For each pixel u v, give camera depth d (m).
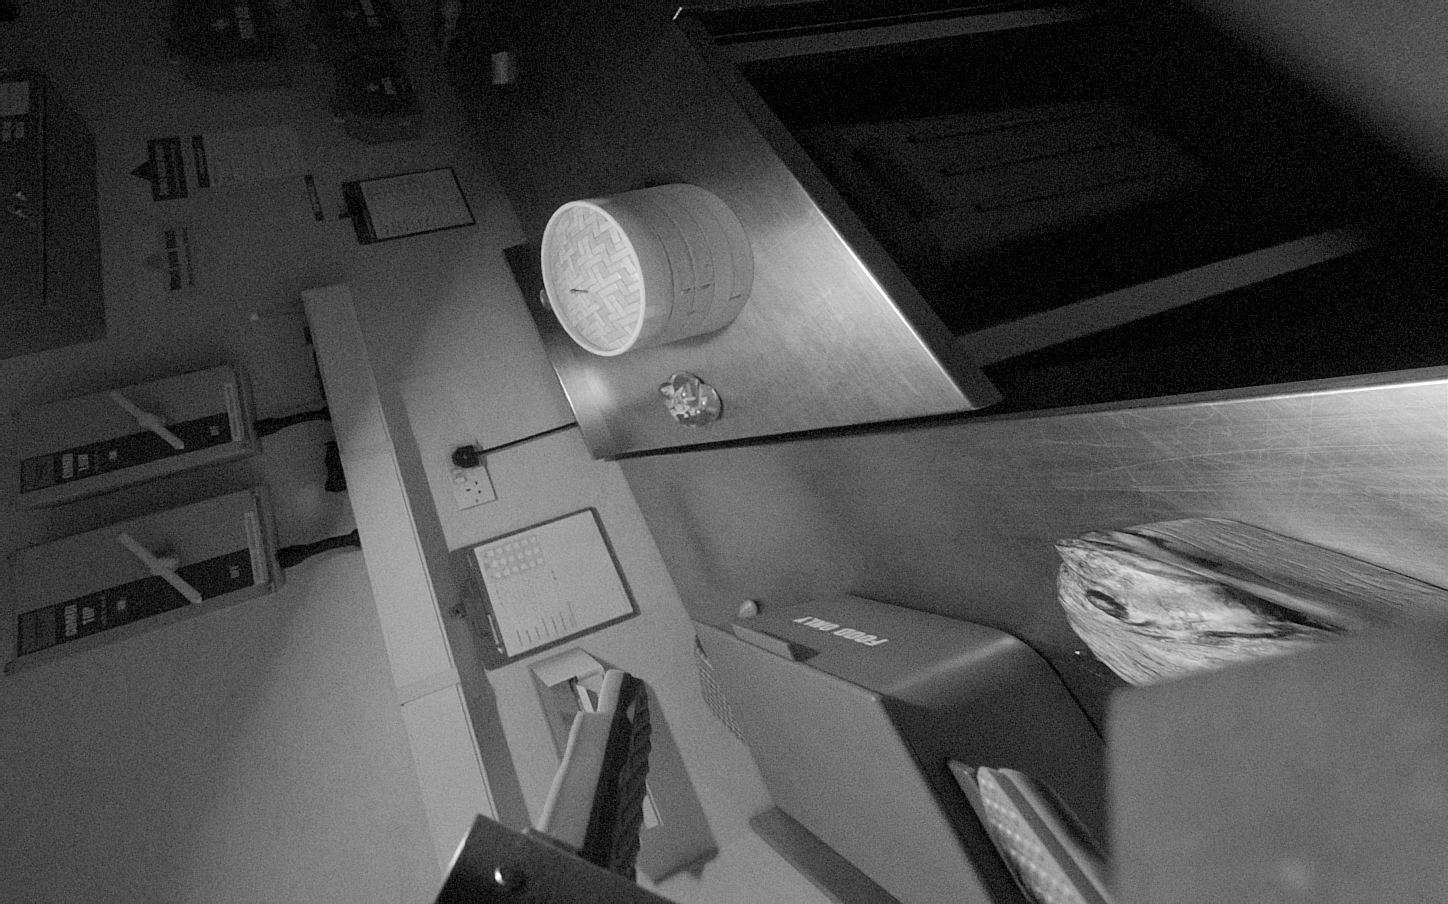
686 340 0.766
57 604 0.793
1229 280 0.573
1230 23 0.737
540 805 0.827
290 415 1.066
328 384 1.006
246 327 1.146
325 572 0.946
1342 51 0.666
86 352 1.086
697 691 0.918
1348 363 0.617
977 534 0.467
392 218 1.305
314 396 1.091
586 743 0.117
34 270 0.898
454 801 0.746
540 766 0.849
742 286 0.622
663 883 0.792
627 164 0.798
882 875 0.431
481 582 0.954
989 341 0.504
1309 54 0.687
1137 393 0.786
